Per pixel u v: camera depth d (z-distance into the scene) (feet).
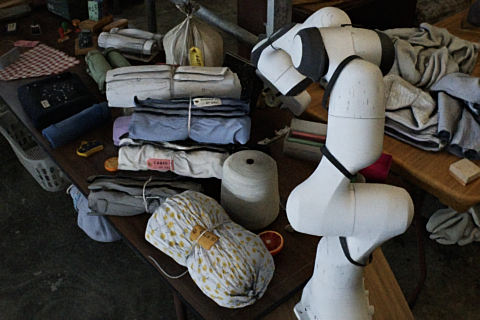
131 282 7.023
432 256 7.325
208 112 4.719
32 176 8.868
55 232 7.780
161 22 14.191
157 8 15.054
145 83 5.086
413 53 6.072
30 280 7.007
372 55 3.314
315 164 5.267
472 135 5.139
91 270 7.185
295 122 5.434
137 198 4.601
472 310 6.517
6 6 8.871
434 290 6.824
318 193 3.220
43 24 8.315
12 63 7.186
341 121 3.138
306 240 4.429
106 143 5.584
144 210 4.657
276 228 4.550
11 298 6.738
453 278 6.977
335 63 3.226
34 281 6.995
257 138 5.636
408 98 5.535
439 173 4.976
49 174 8.184
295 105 5.283
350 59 3.147
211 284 3.664
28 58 7.293
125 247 7.550
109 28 7.720
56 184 8.676
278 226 4.570
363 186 3.298
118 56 6.707
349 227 3.227
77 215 8.088
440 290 6.819
